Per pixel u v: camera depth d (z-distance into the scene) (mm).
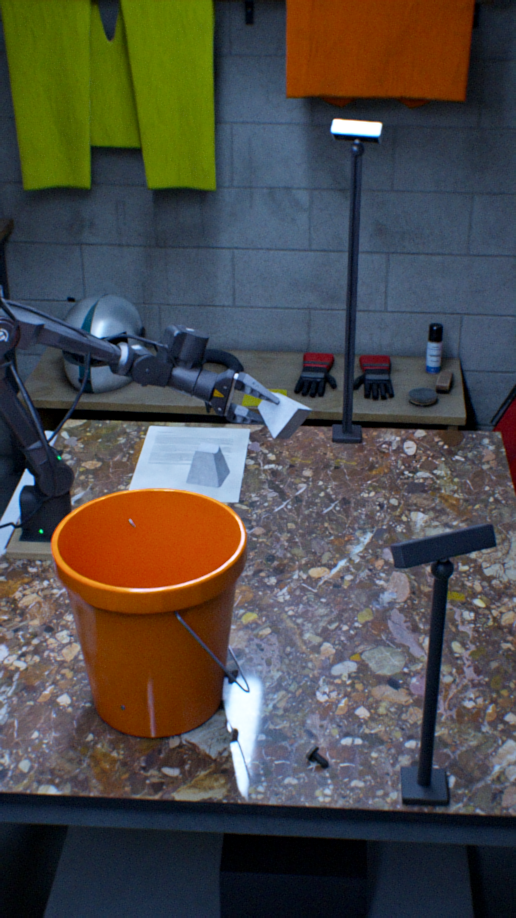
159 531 1741
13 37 3293
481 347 3931
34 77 3342
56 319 1946
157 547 1751
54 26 3276
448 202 3710
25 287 3986
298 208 3766
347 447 2413
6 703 1728
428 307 3882
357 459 2369
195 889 2289
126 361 1998
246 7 3484
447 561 1398
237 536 1641
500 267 3794
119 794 1569
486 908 2538
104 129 3444
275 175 3722
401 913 2239
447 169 3662
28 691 1751
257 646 1843
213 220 3811
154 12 3229
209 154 3387
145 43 3266
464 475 2311
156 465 2349
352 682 1767
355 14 3180
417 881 2305
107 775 1599
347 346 2348
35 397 3696
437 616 1430
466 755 1631
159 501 1722
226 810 1563
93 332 3635
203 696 1650
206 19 3224
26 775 1600
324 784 1584
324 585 1987
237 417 2140
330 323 3942
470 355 3948
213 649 1616
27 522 2075
